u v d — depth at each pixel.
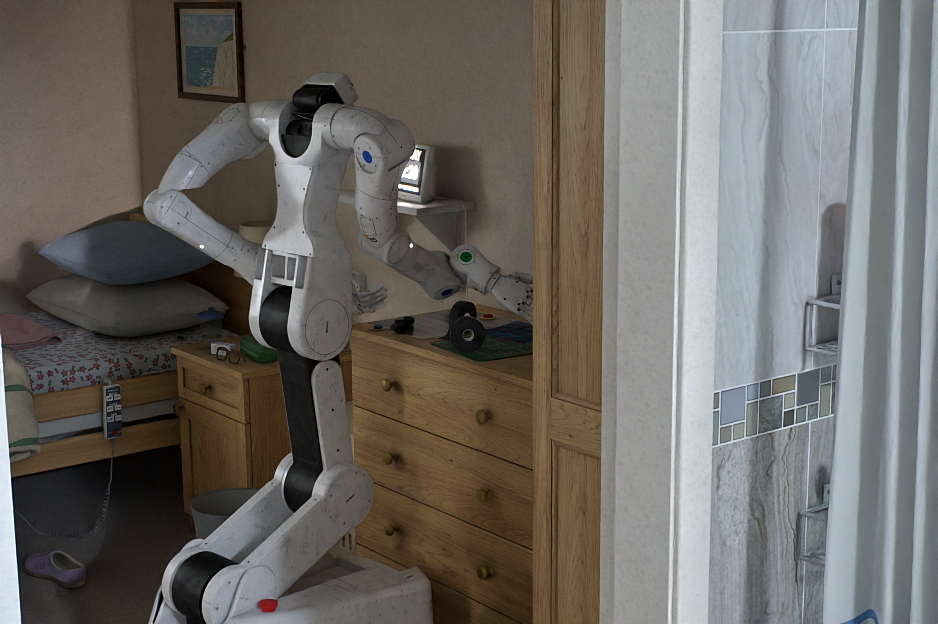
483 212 4.226
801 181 2.016
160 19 5.595
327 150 3.372
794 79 1.977
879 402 1.899
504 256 4.178
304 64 4.857
